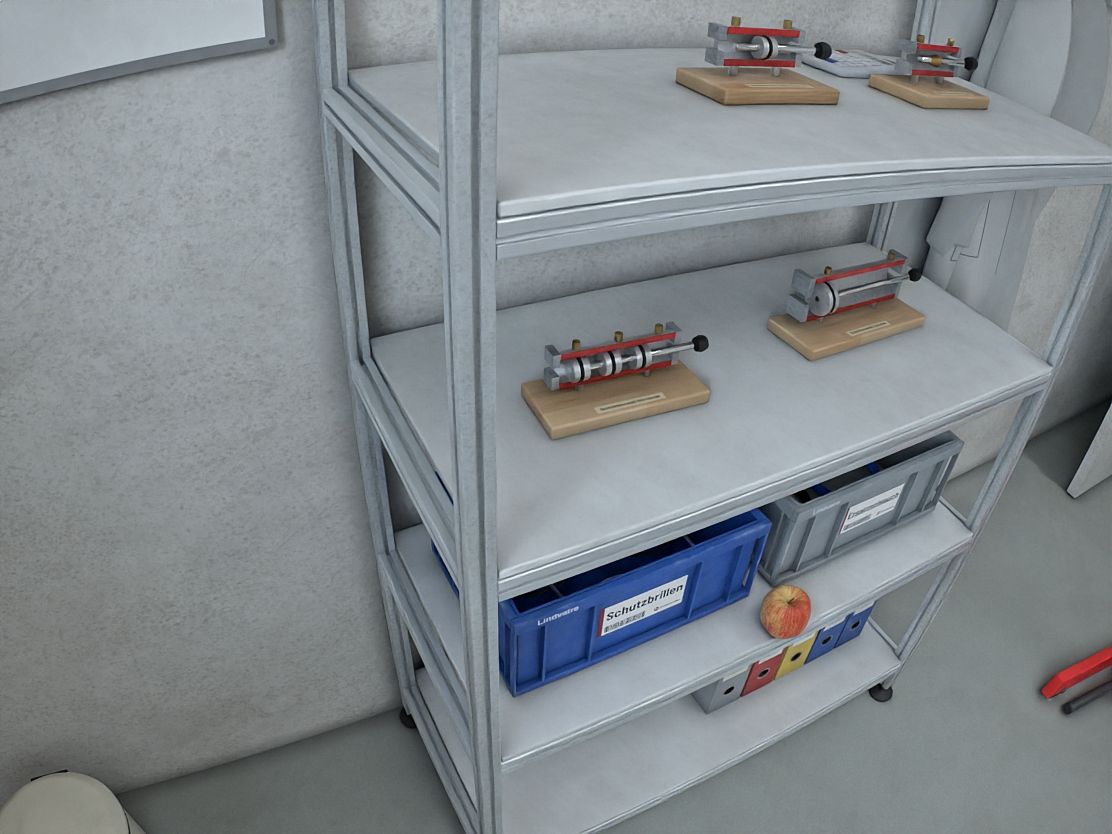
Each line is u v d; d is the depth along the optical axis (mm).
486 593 734
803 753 1550
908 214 1420
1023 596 1900
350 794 1436
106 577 1067
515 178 538
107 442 948
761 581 1214
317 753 1501
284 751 1496
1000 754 1523
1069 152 796
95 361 878
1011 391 1042
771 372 1012
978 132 789
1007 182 745
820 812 1438
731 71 777
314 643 1366
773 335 1087
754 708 1474
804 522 1140
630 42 964
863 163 632
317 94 827
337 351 1045
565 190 523
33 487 925
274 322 974
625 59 885
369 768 1486
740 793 1477
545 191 520
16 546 958
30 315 801
